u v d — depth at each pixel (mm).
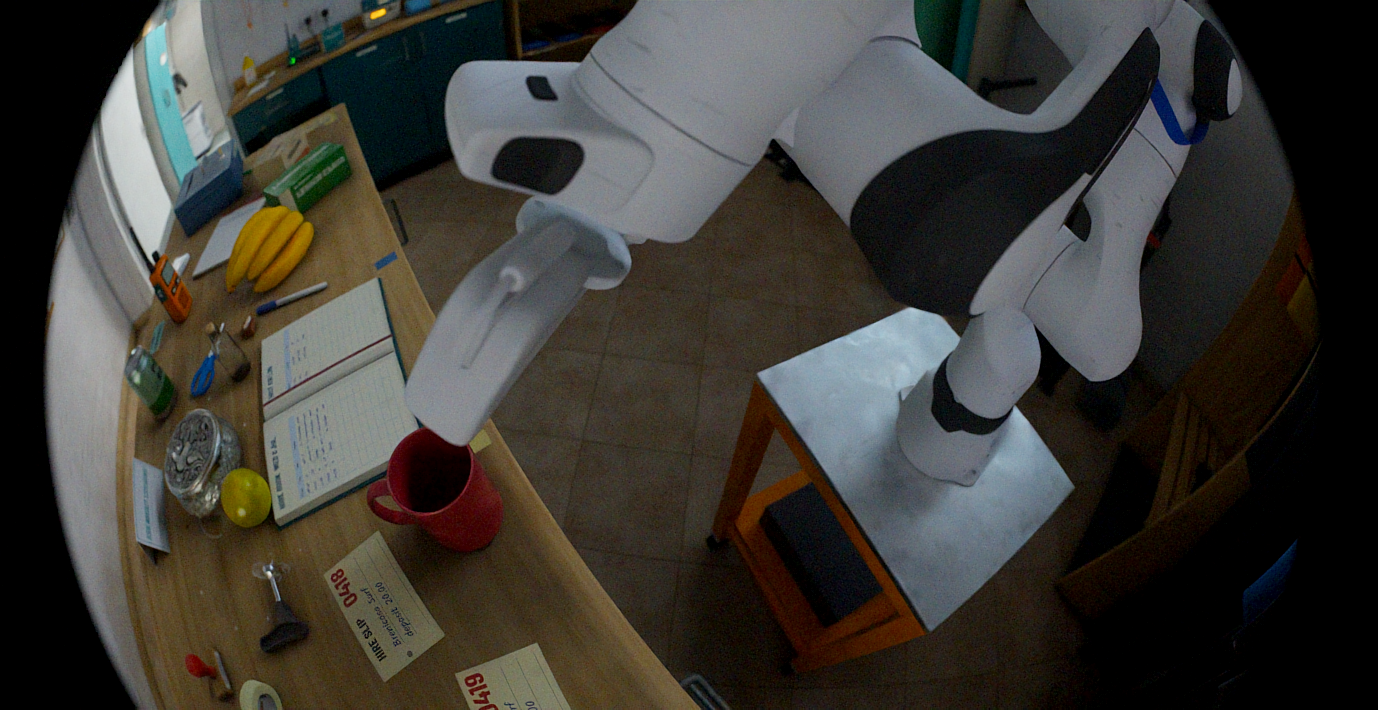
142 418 452
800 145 220
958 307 188
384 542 425
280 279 617
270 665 320
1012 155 147
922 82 170
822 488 698
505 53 2194
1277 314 690
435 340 173
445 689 351
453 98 156
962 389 567
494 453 494
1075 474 1521
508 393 1621
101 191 961
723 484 1481
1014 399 533
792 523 1086
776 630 1231
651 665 385
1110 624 960
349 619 372
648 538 1373
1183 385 1222
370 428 483
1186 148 258
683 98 162
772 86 163
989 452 646
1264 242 867
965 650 1173
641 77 160
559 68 185
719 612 1258
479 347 165
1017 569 1316
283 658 329
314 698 314
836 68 165
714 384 1686
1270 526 376
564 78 180
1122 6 131
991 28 1382
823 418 721
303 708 304
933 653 1176
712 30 146
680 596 1280
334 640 356
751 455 903
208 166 749
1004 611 1236
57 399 611
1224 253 1136
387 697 335
